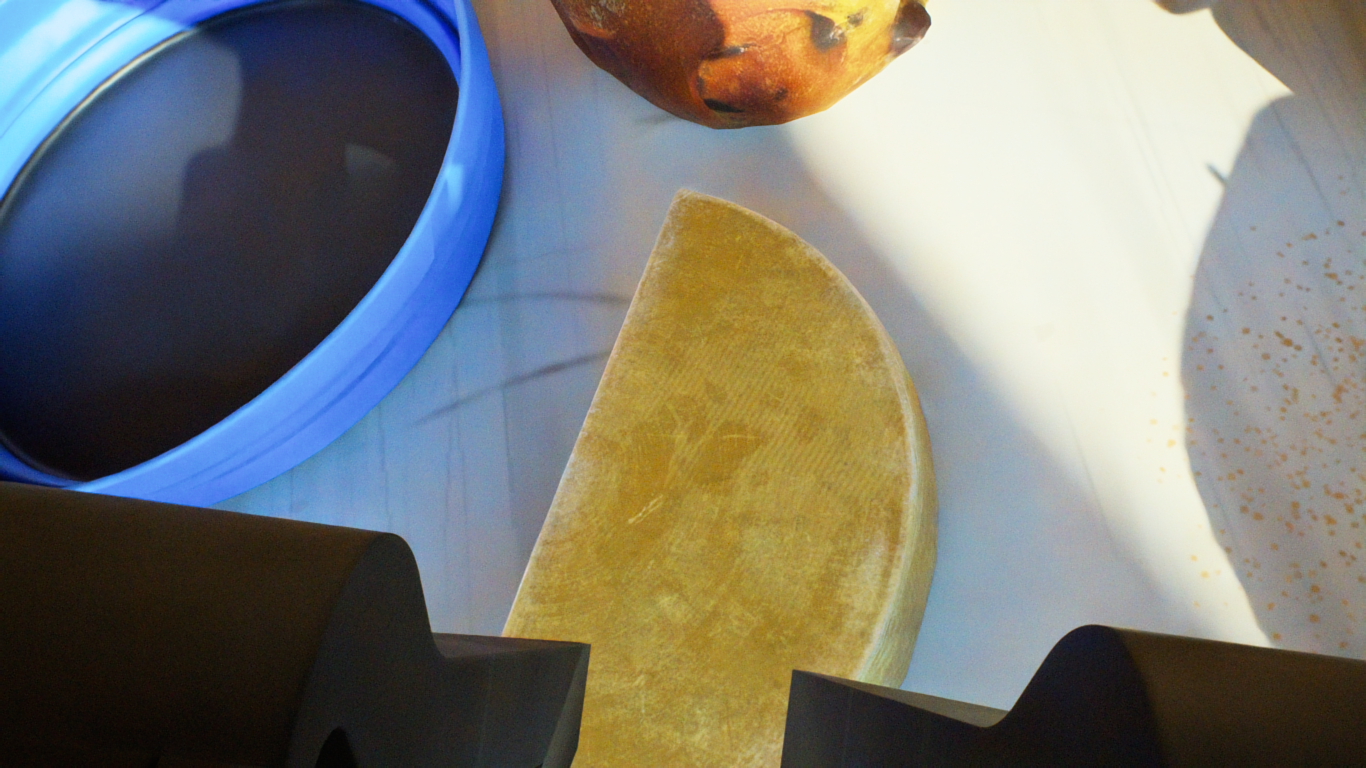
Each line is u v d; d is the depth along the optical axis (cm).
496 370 29.9
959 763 7.8
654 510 23.6
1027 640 23.4
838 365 23.9
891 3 27.9
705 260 25.8
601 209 31.1
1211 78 27.5
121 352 33.3
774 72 28.3
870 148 29.5
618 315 29.5
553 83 33.6
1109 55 28.6
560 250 31.0
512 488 28.3
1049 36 29.3
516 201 32.1
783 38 27.9
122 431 32.2
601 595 23.2
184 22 38.4
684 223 26.4
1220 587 22.8
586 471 24.4
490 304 30.9
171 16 38.2
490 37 35.1
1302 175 25.9
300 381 27.4
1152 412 24.6
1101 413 24.9
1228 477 23.6
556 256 30.9
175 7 38.1
